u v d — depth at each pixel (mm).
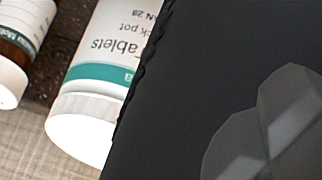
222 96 127
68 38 504
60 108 378
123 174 126
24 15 425
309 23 135
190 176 119
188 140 123
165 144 124
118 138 136
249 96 127
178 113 127
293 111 67
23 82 420
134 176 124
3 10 426
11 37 417
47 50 499
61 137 399
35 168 477
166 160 122
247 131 73
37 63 494
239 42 132
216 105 126
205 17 138
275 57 131
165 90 132
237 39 132
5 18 422
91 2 453
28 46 424
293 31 134
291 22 135
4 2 430
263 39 132
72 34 498
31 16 428
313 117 65
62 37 506
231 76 129
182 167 120
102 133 374
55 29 499
